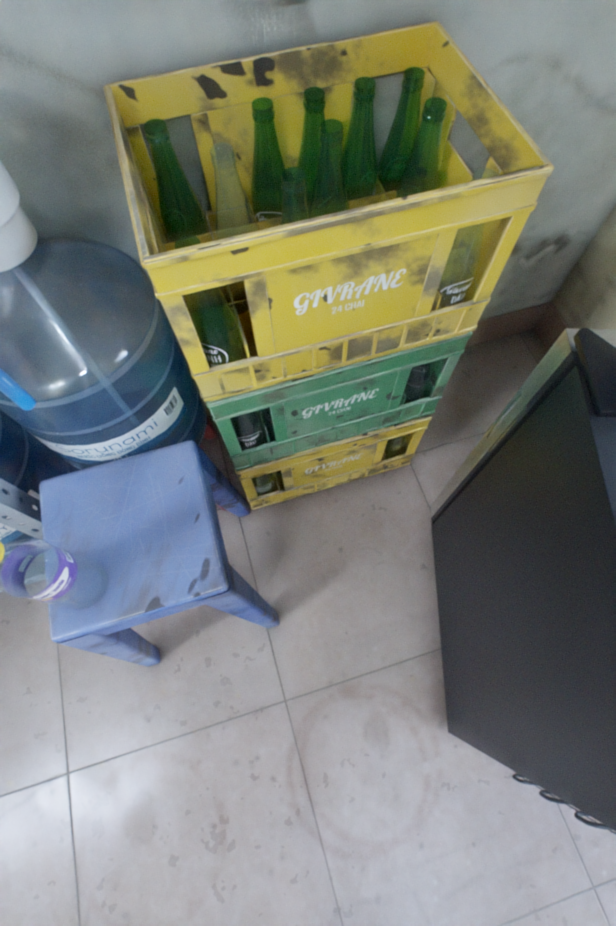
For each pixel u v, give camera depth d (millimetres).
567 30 618
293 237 428
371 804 872
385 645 983
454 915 806
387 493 1119
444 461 1150
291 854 844
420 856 839
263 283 468
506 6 571
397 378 736
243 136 600
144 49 506
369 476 1138
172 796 883
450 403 1215
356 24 543
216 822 866
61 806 880
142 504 657
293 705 941
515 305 1179
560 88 688
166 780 894
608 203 941
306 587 1034
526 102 692
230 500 919
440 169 626
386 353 649
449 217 462
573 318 1153
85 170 598
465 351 1281
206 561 622
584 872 826
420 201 431
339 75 568
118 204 650
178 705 945
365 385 726
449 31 578
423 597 1020
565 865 830
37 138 551
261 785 887
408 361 698
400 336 626
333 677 960
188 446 692
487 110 502
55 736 927
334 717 931
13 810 879
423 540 1071
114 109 493
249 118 583
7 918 816
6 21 456
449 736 914
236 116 577
